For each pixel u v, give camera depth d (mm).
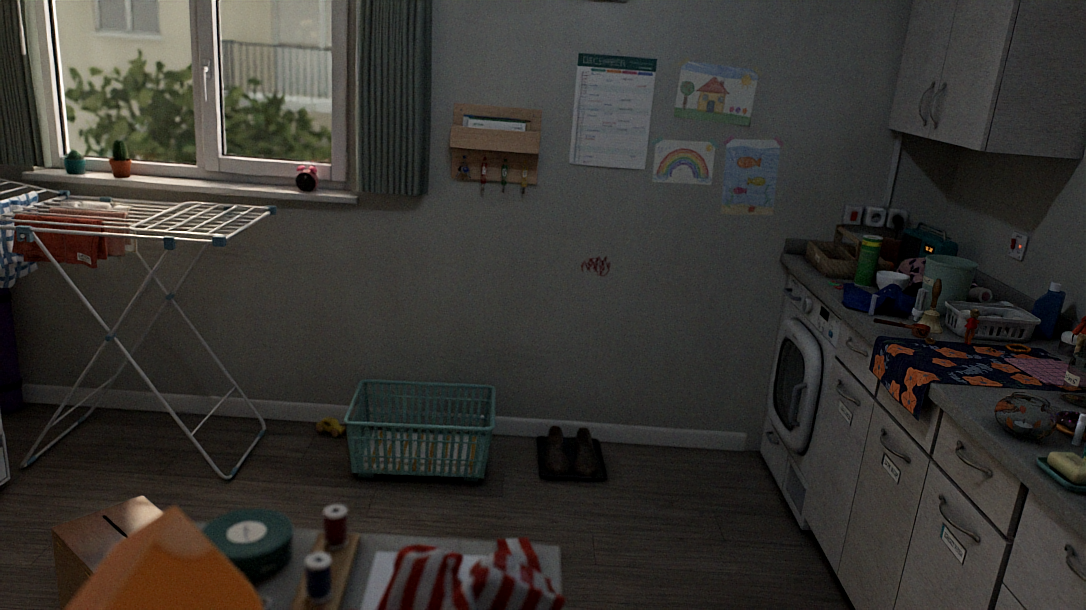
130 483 3009
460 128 3137
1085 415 1754
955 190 3276
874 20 3106
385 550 1223
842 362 2736
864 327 2492
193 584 902
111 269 3393
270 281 3410
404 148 3179
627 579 2688
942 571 1988
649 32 3117
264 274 3401
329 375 3538
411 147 3178
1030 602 1647
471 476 3167
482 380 3546
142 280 3408
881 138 3239
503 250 3373
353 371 3533
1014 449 1729
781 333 3277
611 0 3083
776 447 3367
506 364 3524
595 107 3194
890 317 2591
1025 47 2428
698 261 3388
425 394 3566
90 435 3324
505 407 3585
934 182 3292
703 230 3349
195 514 2853
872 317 2575
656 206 3319
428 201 3311
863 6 3091
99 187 3291
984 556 1817
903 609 2168
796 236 3358
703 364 3526
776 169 3273
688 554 2850
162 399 2944
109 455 3186
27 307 3442
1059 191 2627
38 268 3391
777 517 3127
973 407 1933
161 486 3005
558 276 3407
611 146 3239
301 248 3368
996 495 1789
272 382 3547
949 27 2763
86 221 2855
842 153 3256
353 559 1175
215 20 3195
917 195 3308
